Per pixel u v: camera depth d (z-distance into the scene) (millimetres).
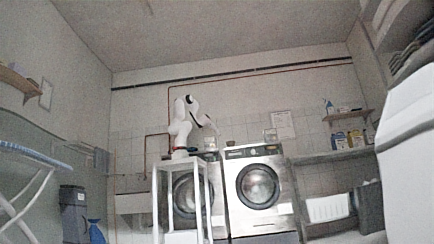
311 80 3467
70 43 2736
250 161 2511
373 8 2068
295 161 2527
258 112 3378
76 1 2368
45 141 2133
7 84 1662
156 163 2128
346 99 3321
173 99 3572
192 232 1948
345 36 3516
